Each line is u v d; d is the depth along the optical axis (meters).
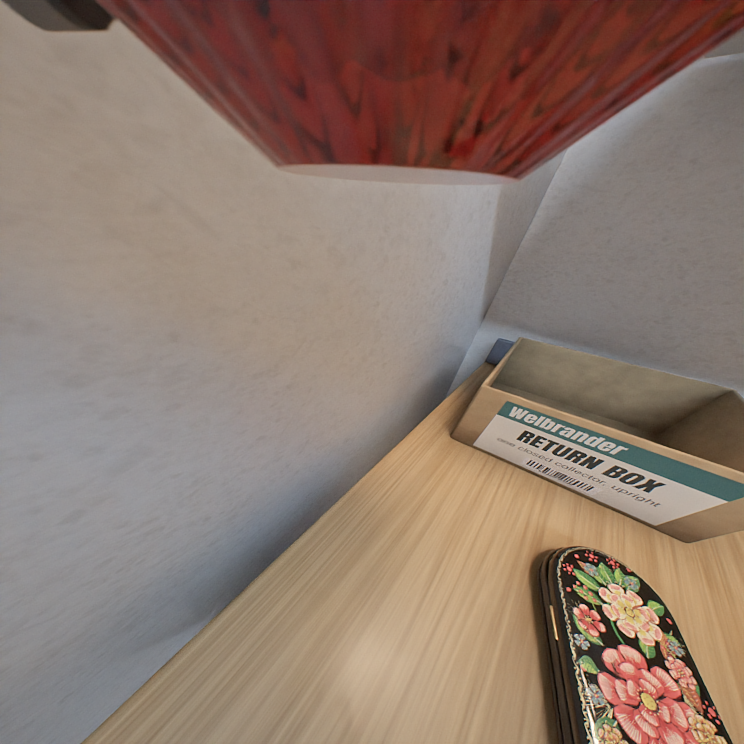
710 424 0.256
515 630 0.156
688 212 0.266
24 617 0.105
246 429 0.144
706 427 0.258
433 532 0.202
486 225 0.239
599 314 0.353
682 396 0.282
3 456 0.073
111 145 0.058
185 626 0.223
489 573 0.181
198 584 0.199
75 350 0.072
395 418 0.370
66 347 0.070
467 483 0.243
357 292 0.151
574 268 0.342
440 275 0.223
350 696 0.131
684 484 0.184
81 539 0.105
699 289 0.290
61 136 0.053
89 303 0.069
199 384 0.107
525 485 0.245
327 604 0.161
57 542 0.098
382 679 0.136
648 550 0.202
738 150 0.233
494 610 0.164
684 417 0.291
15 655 0.111
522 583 0.177
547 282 0.367
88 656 0.148
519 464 0.258
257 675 0.134
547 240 0.342
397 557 0.186
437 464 0.259
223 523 0.179
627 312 0.335
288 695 0.130
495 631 0.155
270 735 0.119
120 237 0.067
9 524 0.083
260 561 0.274
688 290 0.295
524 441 0.239
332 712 0.126
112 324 0.075
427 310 0.243
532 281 0.377
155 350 0.087
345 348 0.174
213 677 0.133
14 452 0.074
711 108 0.229
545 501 0.232
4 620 0.099
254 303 0.105
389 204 0.132
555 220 0.327
